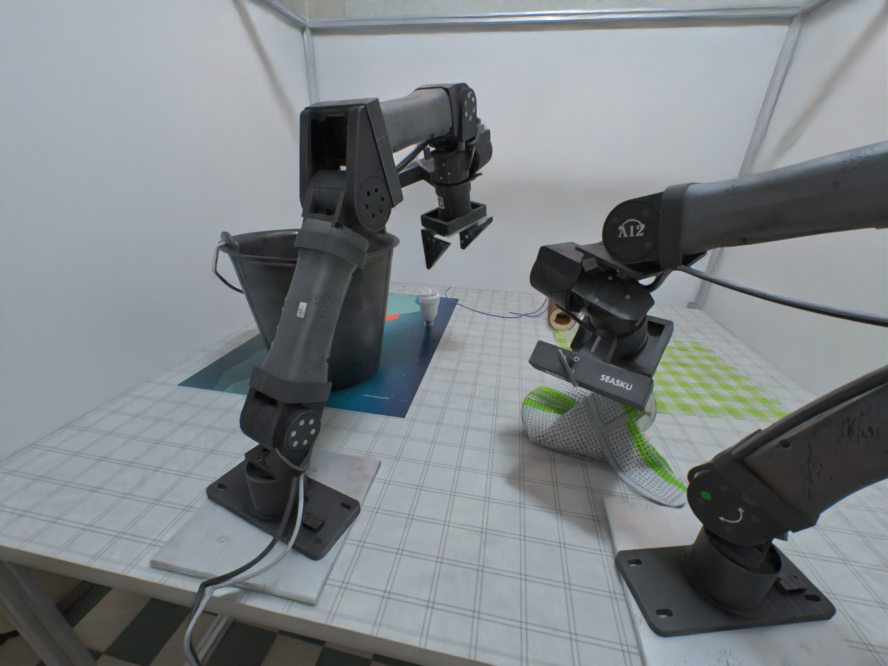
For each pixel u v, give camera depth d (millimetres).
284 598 353
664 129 1005
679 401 682
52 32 503
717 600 339
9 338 492
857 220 223
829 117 758
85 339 583
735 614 331
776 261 864
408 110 428
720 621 328
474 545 409
